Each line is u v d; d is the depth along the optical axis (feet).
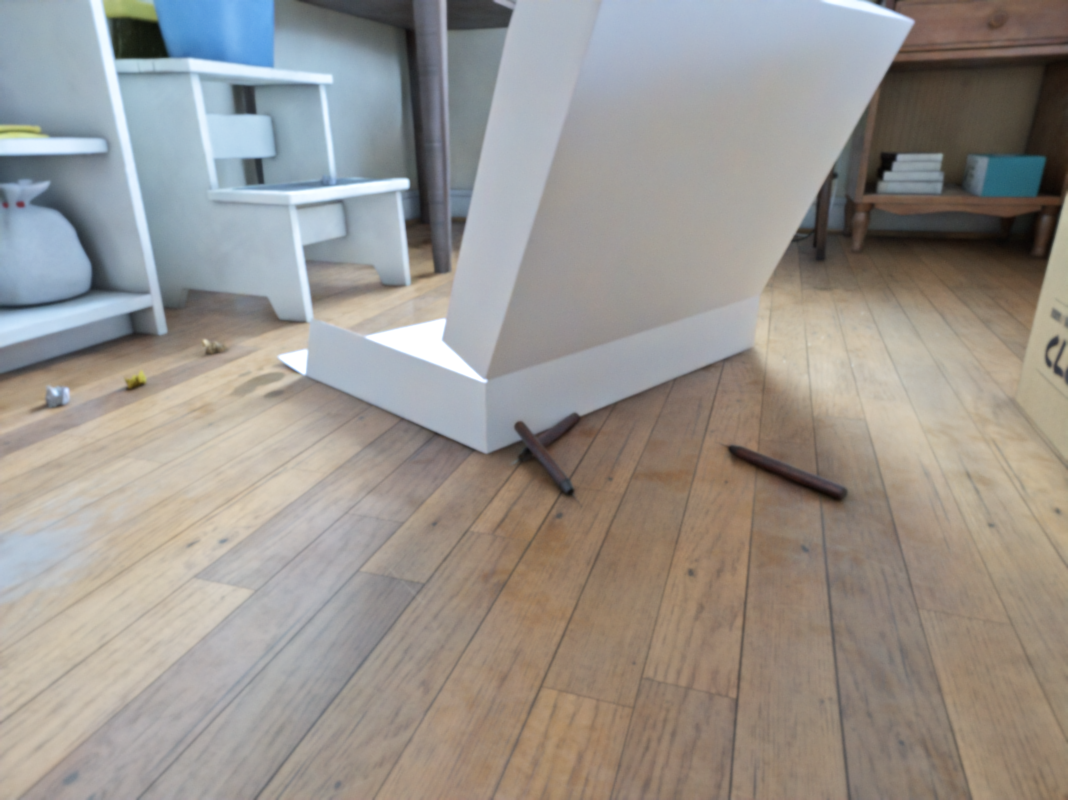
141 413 2.871
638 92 2.016
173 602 1.730
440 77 5.130
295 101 5.007
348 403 2.966
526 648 1.567
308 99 4.967
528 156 1.991
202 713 1.404
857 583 1.789
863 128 6.199
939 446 2.548
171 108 4.045
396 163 8.149
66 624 1.660
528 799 1.220
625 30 1.833
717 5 2.014
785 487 2.261
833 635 1.607
